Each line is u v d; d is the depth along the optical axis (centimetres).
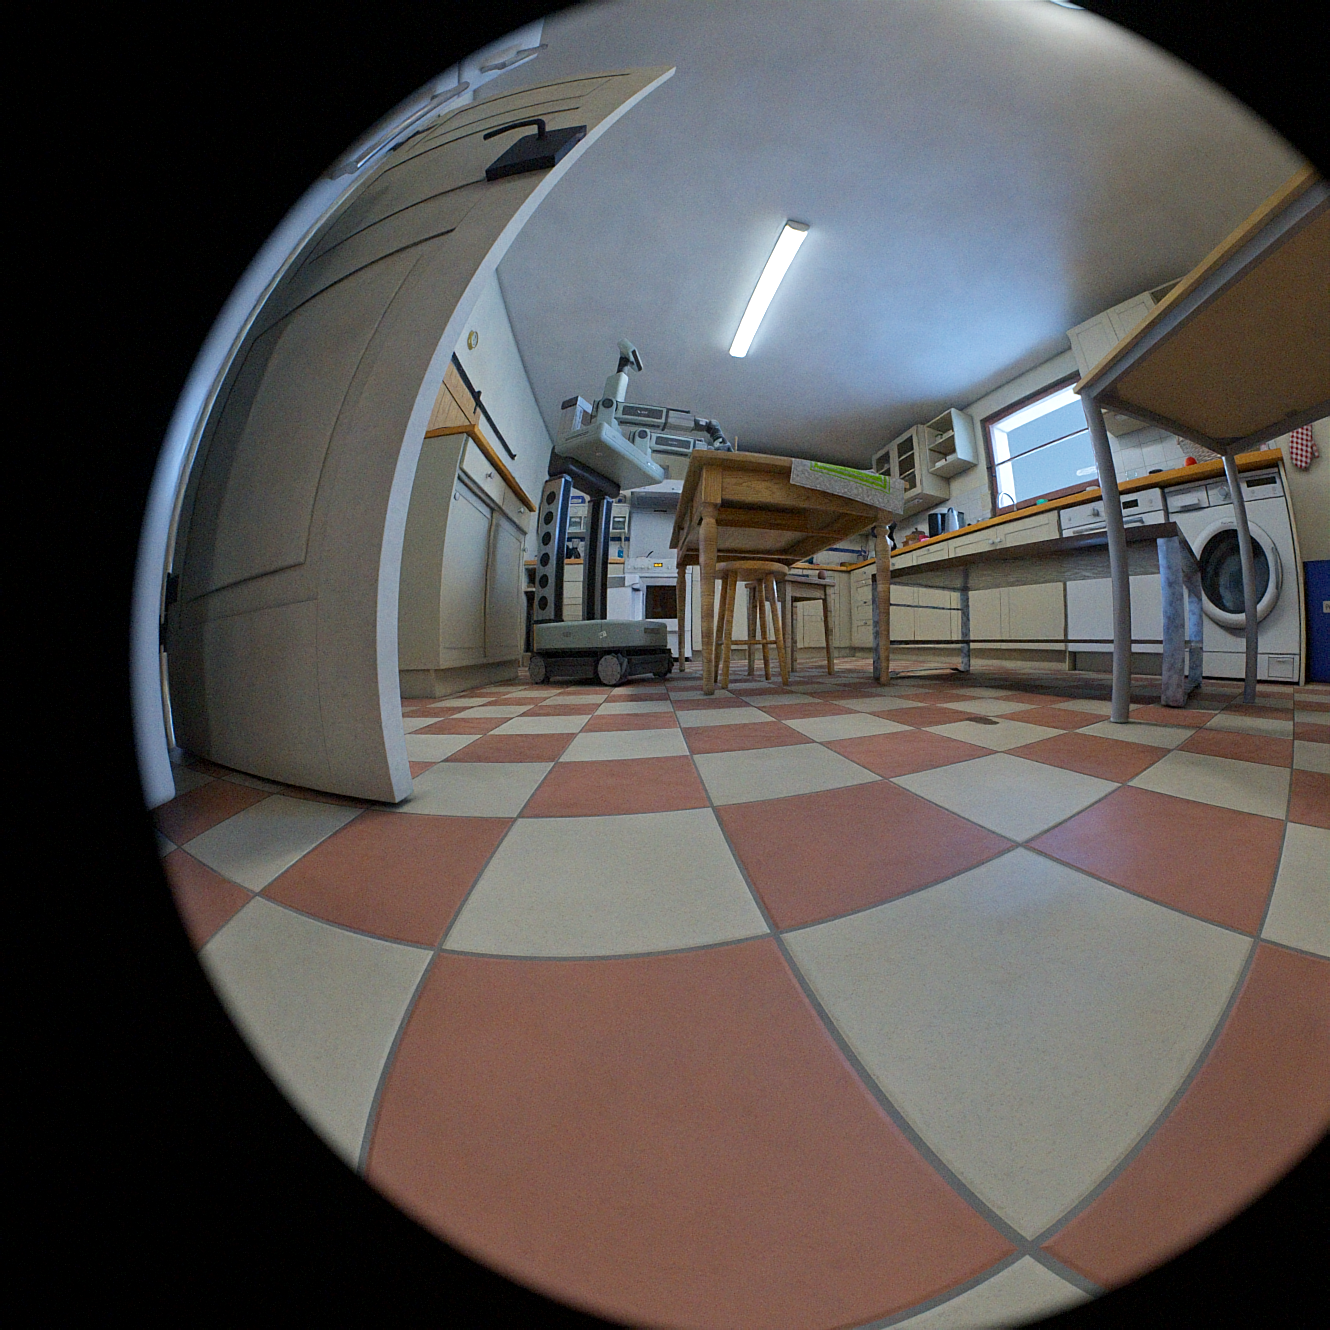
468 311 23.7
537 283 121.8
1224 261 15.2
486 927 14.2
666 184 84.5
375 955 7.5
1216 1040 5.1
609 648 142.8
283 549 14.6
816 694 122.6
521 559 181.2
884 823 33.4
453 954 11.0
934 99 40.4
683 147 64.5
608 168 64.4
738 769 49.3
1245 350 29.0
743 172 85.7
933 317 194.4
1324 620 71.3
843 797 40.0
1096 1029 9.1
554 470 143.1
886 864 26.4
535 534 307.3
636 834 29.8
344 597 20.2
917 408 315.5
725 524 152.7
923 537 306.0
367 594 21.7
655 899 21.1
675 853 27.4
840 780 45.3
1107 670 169.2
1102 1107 5.2
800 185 96.6
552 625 144.2
